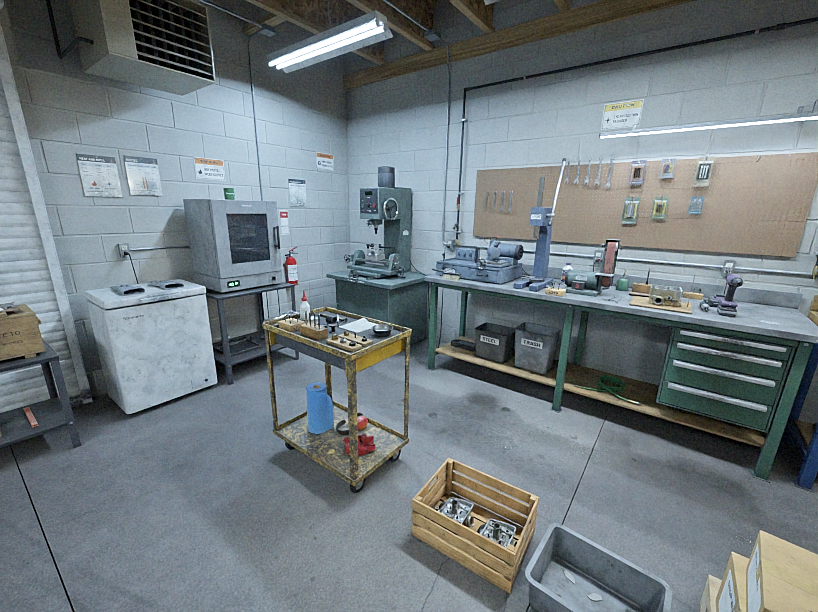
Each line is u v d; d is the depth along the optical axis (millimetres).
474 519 1718
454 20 3232
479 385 3059
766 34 2133
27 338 1982
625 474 2050
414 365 3426
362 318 2102
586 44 2674
